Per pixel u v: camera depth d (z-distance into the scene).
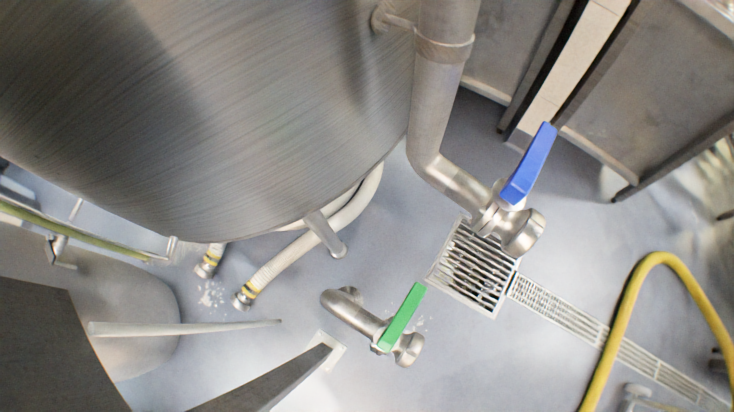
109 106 0.133
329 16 0.183
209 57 0.152
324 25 0.188
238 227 0.404
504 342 0.764
